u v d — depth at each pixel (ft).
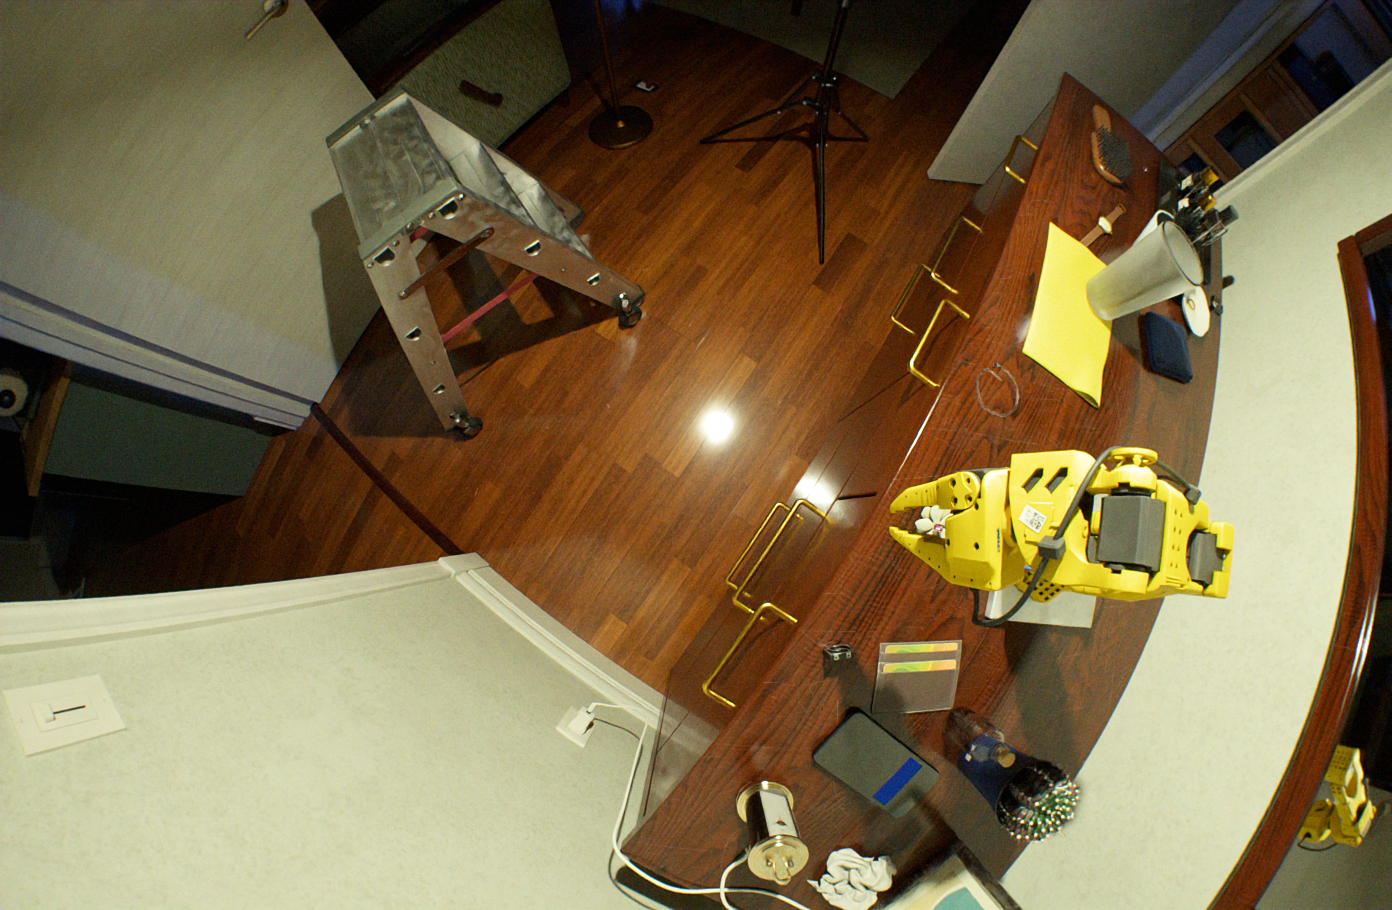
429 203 1.968
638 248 4.668
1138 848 0.799
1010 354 1.528
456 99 3.576
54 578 3.510
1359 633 0.413
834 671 1.352
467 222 2.252
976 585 0.704
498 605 3.553
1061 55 2.647
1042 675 1.328
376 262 2.021
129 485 4.215
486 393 4.414
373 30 3.394
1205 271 1.602
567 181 4.835
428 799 1.377
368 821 1.074
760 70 5.174
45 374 1.454
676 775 1.492
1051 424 1.483
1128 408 1.496
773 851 0.946
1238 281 1.551
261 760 0.940
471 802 1.522
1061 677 1.323
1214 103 2.320
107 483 4.213
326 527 4.176
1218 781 0.690
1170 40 1.973
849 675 1.349
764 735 1.318
